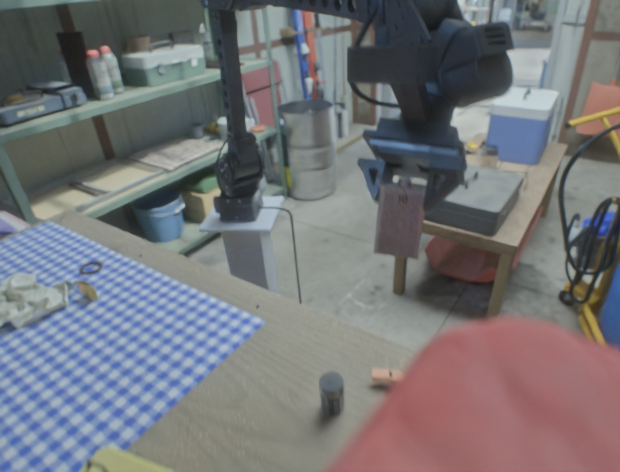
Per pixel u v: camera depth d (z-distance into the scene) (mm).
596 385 177
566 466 148
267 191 2824
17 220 1411
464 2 6256
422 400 184
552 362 188
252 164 989
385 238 476
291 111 2860
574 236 1728
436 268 2049
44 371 696
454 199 1622
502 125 2111
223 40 821
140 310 820
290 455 558
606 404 168
